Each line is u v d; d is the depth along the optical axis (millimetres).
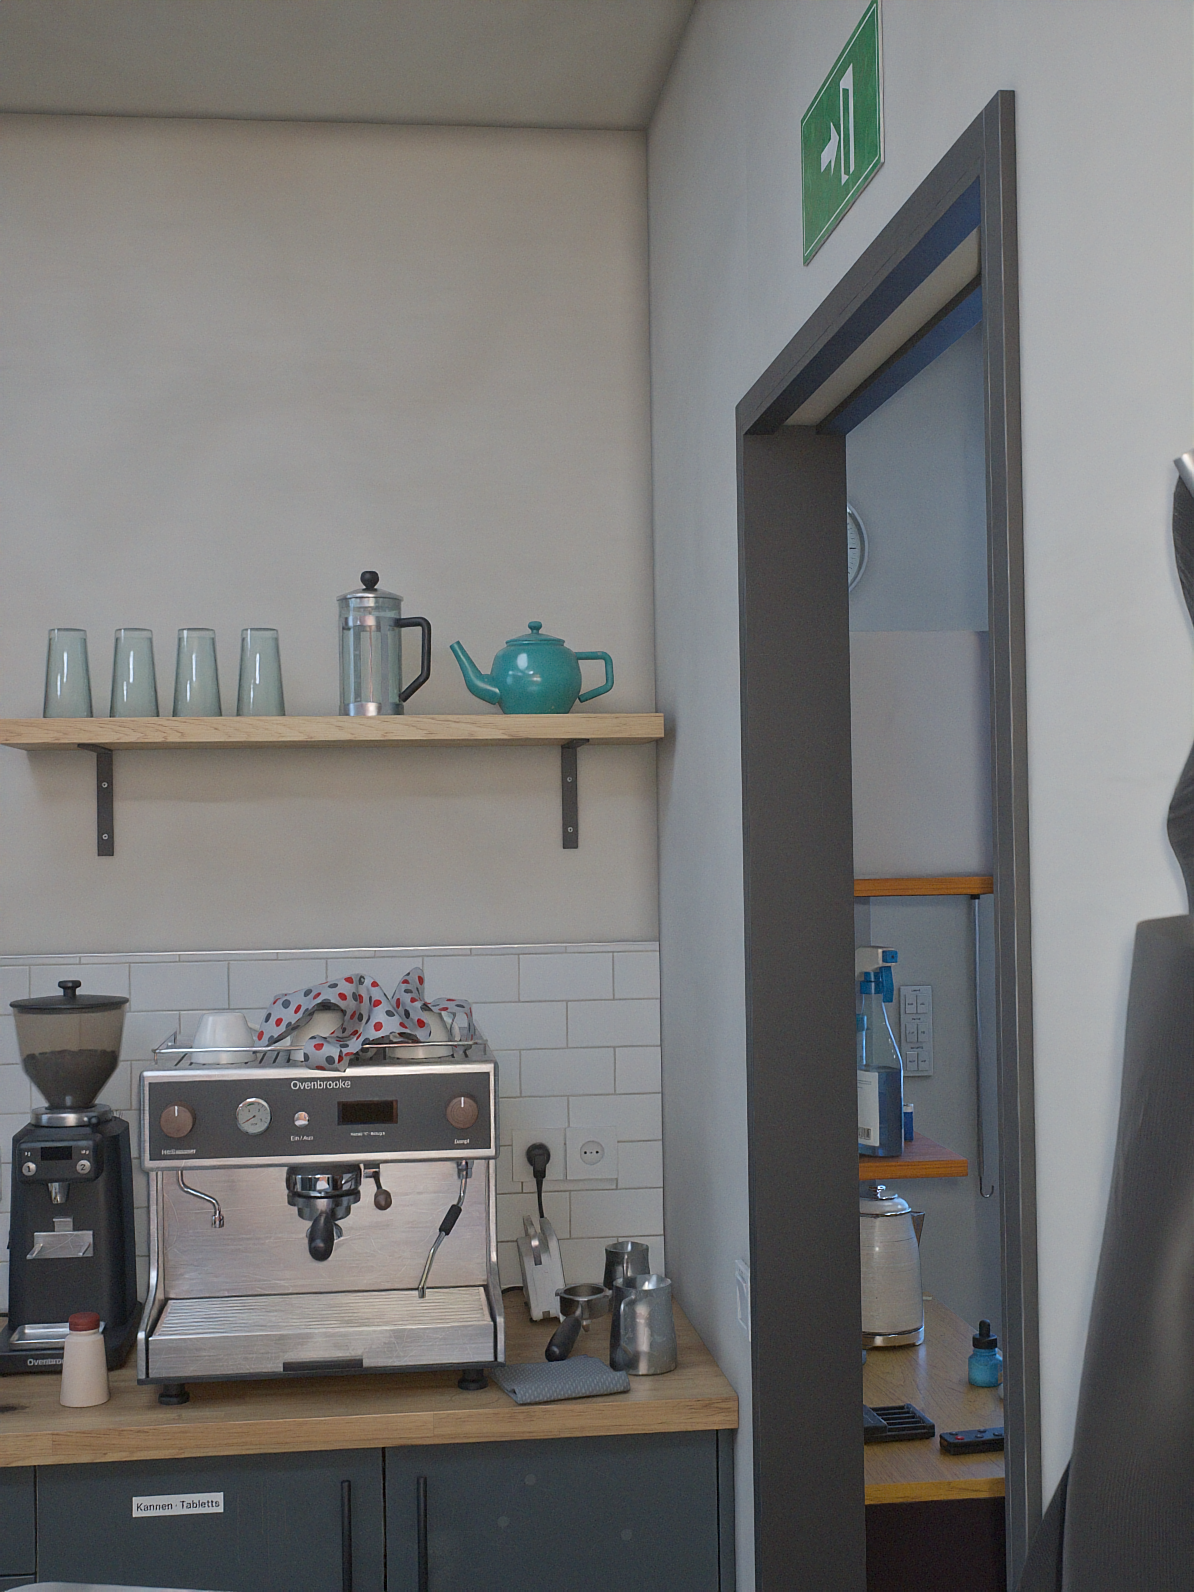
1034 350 1271
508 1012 2970
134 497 2927
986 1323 2794
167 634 2929
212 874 2930
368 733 2743
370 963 2947
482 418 2993
